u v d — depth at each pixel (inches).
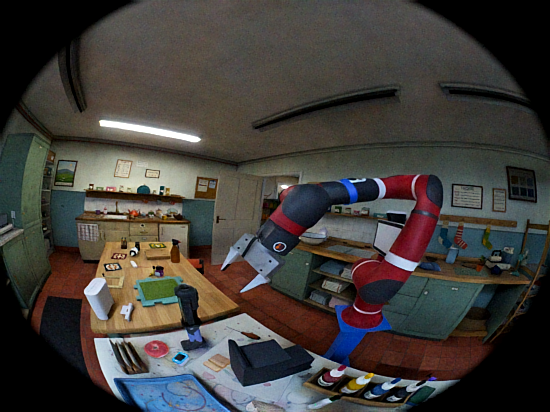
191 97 45.56
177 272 36.94
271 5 8.15
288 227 13.18
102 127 56.15
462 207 43.93
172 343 13.21
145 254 42.75
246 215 125.68
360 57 21.59
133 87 31.51
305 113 53.69
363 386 4.89
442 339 21.32
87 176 71.05
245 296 73.47
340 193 18.85
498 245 26.90
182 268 40.04
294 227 13.19
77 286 34.88
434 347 19.17
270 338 18.58
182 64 26.47
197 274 38.25
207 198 141.49
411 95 29.81
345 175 86.49
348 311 24.09
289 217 13.01
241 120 67.04
